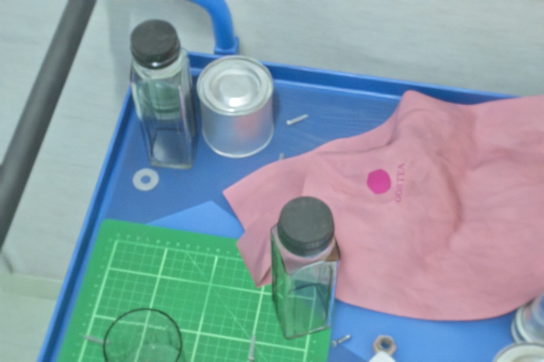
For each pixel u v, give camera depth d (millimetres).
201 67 985
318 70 956
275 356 807
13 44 1118
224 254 862
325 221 674
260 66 896
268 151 930
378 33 986
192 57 973
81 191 1416
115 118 1221
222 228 881
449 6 932
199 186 907
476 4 923
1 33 1104
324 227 671
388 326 826
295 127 946
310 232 669
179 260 858
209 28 1028
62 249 1615
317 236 667
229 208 893
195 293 840
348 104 963
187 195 901
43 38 1098
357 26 982
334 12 970
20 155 767
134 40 772
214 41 965
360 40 1001
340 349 814
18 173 760
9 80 1187
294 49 1034
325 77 962
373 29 982
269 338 816
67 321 828
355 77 954
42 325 1788
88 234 866
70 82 1167
